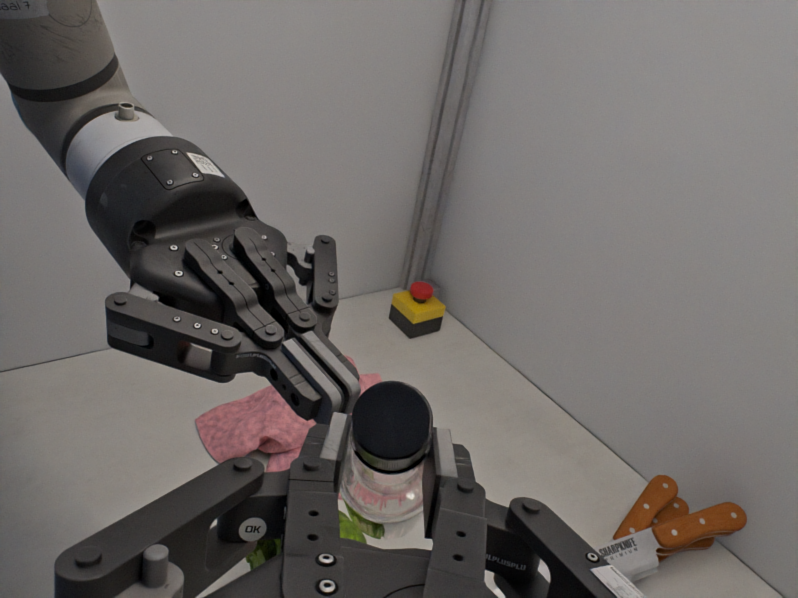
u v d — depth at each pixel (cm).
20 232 68.4
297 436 69.9
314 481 15.5
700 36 63.3
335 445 17.9
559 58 78.7
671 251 70.8
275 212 88.1
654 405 76.7
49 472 64.1
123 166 28.4
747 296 64.4
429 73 91.4
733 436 68.6
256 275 27.9
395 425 17.9
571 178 80.8
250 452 71.9
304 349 25.4
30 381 75.2
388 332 99.5
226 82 73.6
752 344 64.9
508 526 15.7
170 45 67.5
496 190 92.9
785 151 58.7
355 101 86.2
